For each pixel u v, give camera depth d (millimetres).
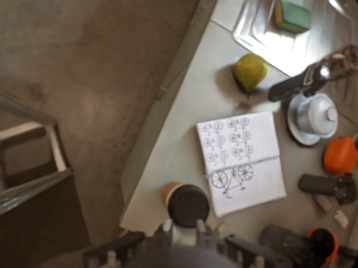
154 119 772
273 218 437
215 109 434
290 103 455
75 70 1229
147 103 1293
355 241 454
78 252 1133
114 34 1296
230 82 447
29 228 1095
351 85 530
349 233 483
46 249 1100
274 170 434
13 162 1114
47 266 1091
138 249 159
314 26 526
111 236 1177
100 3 1298
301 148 469
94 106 1230
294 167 460
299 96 466
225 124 416
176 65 900
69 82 1215
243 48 463
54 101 1189
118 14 1314
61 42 1228
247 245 136
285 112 469
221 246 152
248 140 427
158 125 604
